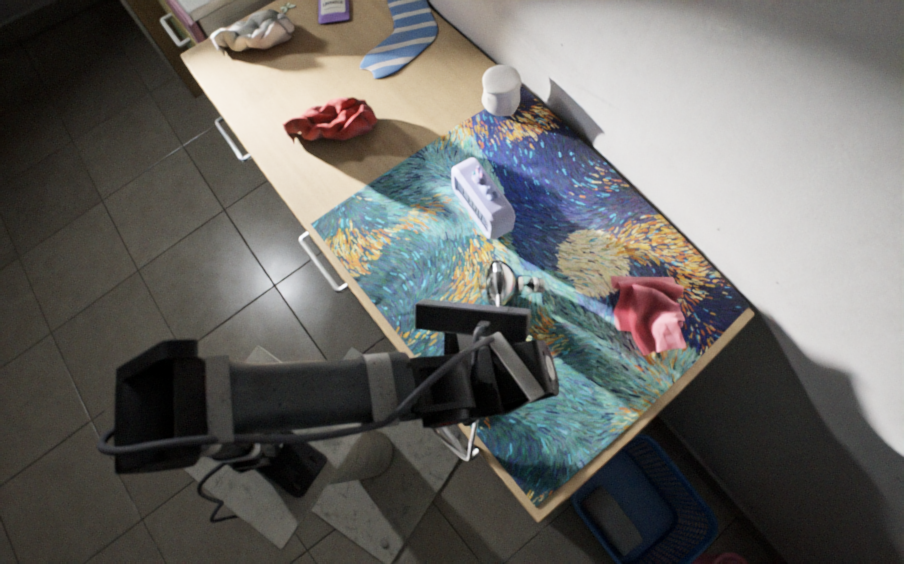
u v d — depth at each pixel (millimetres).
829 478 933
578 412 763
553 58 871
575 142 940
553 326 811
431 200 893
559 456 739
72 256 1782
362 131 929
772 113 577
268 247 1798
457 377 454
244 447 543
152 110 2033
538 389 480
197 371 344
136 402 362
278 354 1657
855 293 629
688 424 1372
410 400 412
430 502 1483
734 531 1455
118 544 1426
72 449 1527
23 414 1565
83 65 2140
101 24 2238
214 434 327
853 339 678
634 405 766
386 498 1486
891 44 421
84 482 1490
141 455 329
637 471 1523
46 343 1657
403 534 1448
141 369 351
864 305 627
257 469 722
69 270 1761
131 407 360
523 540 1455
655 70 694
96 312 1702
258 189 1885
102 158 1945
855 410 758
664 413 1471
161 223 1833
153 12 1646
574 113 928
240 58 1022
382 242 863
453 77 998
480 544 1451
